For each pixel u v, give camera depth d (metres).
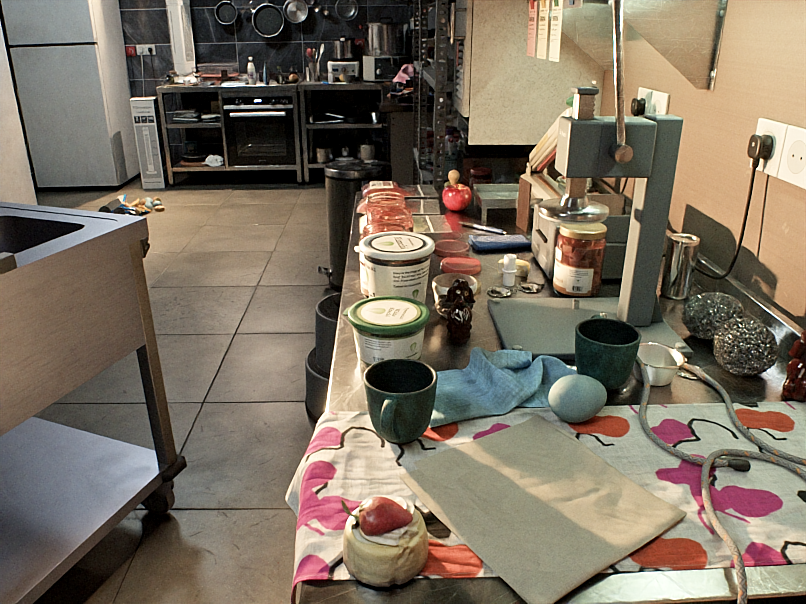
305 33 5.808
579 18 1.687
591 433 0.778
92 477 1.742
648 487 0.685
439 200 1.813
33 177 5.943
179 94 5.949
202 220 4.763
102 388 2.554
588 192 1.741
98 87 5.294
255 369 2.698
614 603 0.547
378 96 6.048
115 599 1.600
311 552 0.601
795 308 0.980
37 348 1.324
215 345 2.901
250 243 4.253
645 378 0.842
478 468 0.712
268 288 3.526
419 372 0.778
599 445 0.756
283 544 1.783
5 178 4.332
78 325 1.423
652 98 1.479
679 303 1.143
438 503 0.661
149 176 5.675
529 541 0.609
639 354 0.918
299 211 4.973
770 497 0.666
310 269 3.796
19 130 4.504
